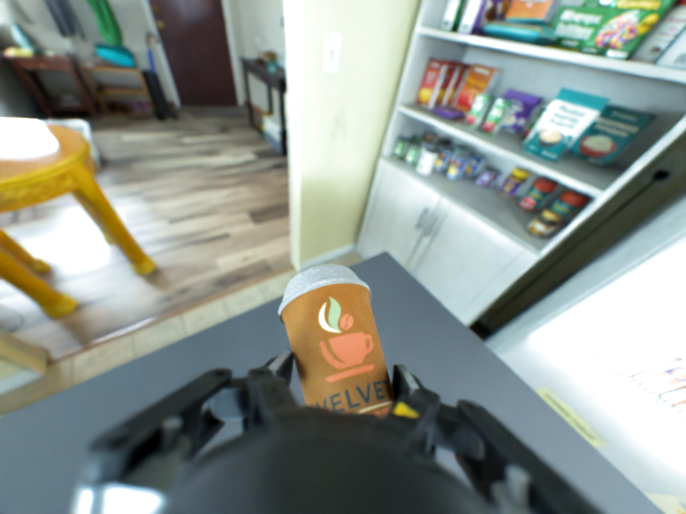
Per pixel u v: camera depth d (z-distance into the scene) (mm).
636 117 762
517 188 1098
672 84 747
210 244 1767
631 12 615
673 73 540
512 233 925
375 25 910
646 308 417
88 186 1091
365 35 913
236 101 4059
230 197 2216
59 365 1111
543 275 1210
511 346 650
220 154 2788
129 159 2442
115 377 397
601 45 672
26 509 292
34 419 349
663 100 768
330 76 937
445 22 966
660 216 655
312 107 976
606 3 725
